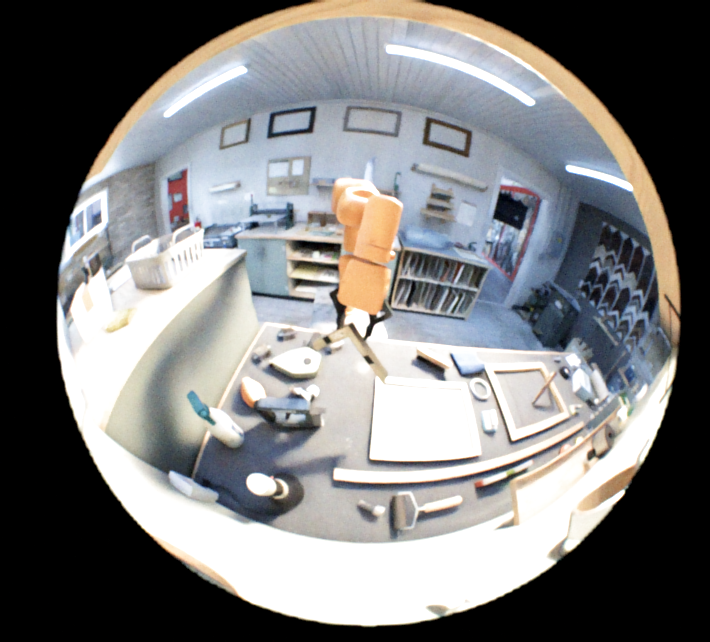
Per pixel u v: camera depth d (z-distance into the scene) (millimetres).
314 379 634
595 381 595
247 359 642
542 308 2831
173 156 1463
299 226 2287
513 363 793
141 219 1709
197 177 1902
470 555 78
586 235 1738
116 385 105
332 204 659
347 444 470
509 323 2772
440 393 630
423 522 283
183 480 145
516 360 811
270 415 438
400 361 752
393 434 498
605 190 707
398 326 2362
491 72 364
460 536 177
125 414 110
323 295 1176
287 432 465
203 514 97
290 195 2300
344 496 343
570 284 2291
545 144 981
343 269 907
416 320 2505
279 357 640
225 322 536
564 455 199
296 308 2383
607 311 1372
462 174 2011
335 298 451
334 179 2139
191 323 373
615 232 988
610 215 1009
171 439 232
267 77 663
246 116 1440
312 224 2418
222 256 533
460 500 312
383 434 496
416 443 477
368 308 416
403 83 956
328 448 451
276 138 1767
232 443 358
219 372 504
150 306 280
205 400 416
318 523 266
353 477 376
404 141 1833
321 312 1041
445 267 2341
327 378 647
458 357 771
